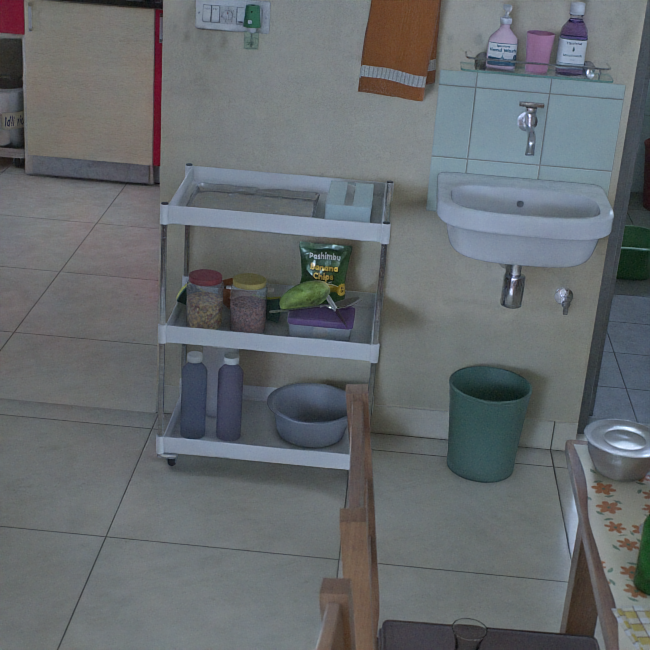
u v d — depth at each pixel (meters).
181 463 3.637
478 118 3.489
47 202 5.708
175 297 3.765
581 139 3.491
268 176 3.566
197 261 3.716
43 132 5.962
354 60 3.457
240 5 3.412
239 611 3.012
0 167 6.147
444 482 3.640
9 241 5.213
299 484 3.574
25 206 5.636
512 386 3.724
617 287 5.206
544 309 3.697
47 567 3.123
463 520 3.457
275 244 3.678
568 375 3.772
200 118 3.550
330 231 3.228
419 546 3.324
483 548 3.336
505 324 3.724
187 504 3.436
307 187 3.571
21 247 5.159
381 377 3.818
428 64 3.362
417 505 3.513
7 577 3.073
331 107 3.511
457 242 3.313
